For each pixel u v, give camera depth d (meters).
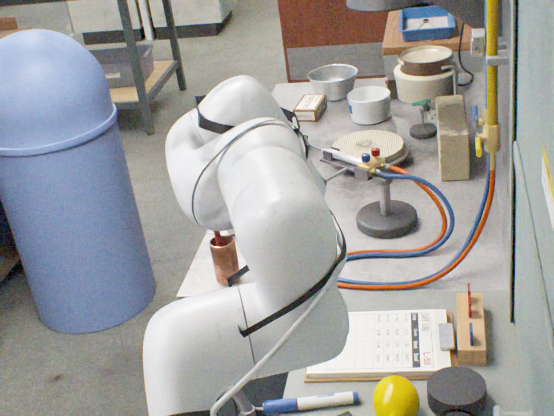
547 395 0.828
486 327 1.284
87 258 2.901
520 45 1.035
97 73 2.773
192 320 0.669
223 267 1.544
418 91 2.193
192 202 0.740
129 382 2.766
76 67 2.693
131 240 3.012
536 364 0.937
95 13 6.223
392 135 1.973
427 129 2.036
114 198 2.896
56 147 2.688
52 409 2.693
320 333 0.673
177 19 6.144
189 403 0.651
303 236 0.633
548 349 0.751
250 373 0.647
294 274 0.640
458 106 1.894
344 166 1.693
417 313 1.314
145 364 0.674
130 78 4.748
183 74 5.179
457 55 2.448
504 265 1.513
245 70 5.403
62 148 2.698
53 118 2.654
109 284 2.980
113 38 6.304
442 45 2.440
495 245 1.575
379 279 1.522
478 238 1.604
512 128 1.131
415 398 1.101
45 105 2.631
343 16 4.807
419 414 1.136
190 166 0.753
